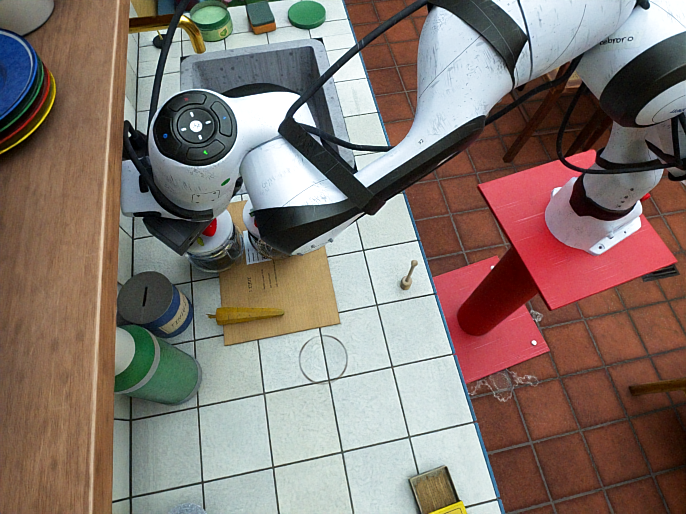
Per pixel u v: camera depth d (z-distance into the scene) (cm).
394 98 219.8
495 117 49.1
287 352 71.7
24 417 23.6
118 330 47.2
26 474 22.4
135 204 46.0
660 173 72.5
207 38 104.2
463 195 193.8
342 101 96.7
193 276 77.6
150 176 44.4
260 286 76.4
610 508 139.5
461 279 174.2
